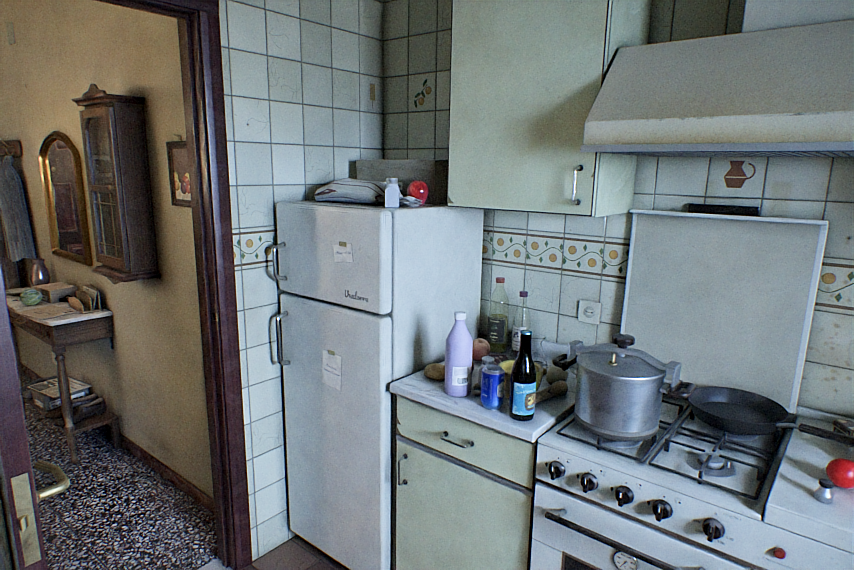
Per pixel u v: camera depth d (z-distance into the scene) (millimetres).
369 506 1969
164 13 1710
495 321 2092
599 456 1409
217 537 2235
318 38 2108
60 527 2434
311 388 2075
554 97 1591
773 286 1576
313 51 2099
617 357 1465
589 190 1570
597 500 1412
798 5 1270
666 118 1293
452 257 2022
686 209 1714
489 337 2122
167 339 2582
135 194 2395
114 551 2289
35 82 3117
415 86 2298
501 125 1714
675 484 1288
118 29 2404
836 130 1097
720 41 1347
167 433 2748
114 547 2313
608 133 1380
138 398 2907
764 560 1182
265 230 2053
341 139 2270
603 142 1392
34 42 3032
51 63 2929
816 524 1109
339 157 2277
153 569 2191
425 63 2248
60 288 3121
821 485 1167
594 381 1423
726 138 1220
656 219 1755
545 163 1641
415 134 2338
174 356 2564
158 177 2388
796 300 1546
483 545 1696
